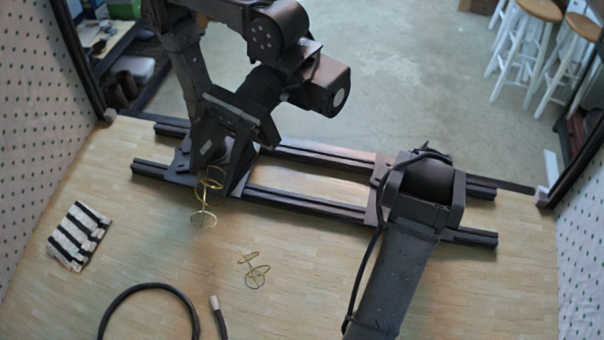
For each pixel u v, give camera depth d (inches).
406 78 98.67
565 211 30.74
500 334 26.62
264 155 36.61
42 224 31.44
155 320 27.13
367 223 31.06
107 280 28.76
